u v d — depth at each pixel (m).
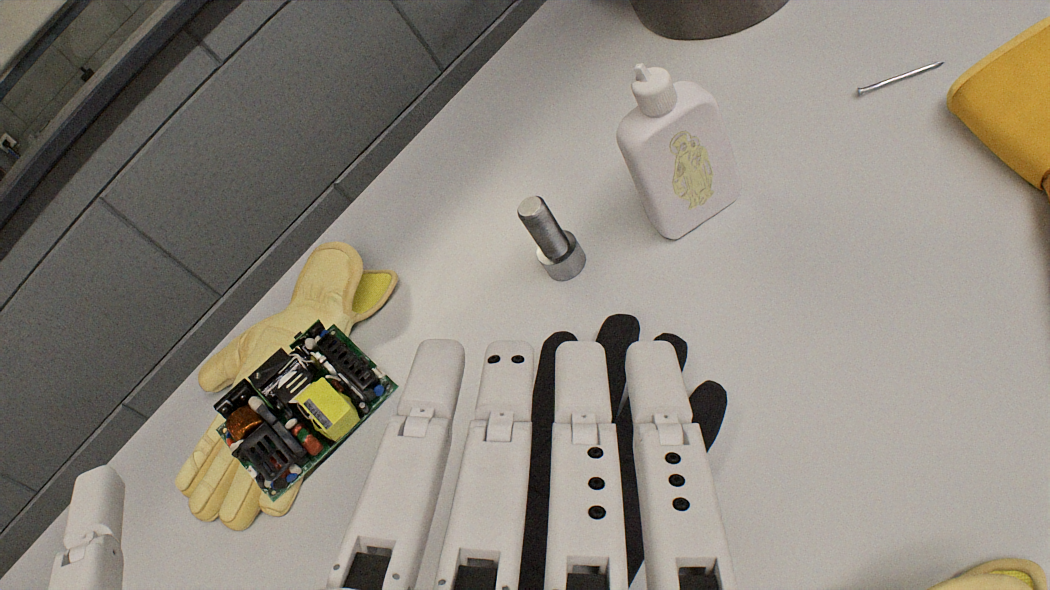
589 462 0.113
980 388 0.183
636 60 0.487
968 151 0.241
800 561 0.201
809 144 0.324
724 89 0.400
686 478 0.103
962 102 0.239
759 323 0.285
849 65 0.332
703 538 0.089
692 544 0.088
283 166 0.760
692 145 0.308
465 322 0.430
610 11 0.558
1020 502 0.145
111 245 0.704
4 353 0.691
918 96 0.282
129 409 0.799
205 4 0.620
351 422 0.412
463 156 0.562
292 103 0.733
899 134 0.280
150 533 0.492
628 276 0.363
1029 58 0.208
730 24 0.419
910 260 0.240
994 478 0.159
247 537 0.421
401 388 0.428
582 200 0.430
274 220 0.783
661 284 0.343
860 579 0.178
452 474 0.354
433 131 0.624
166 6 0.677
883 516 0.187
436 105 0.818
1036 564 0.121
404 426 0.137
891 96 0.296
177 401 0.605
